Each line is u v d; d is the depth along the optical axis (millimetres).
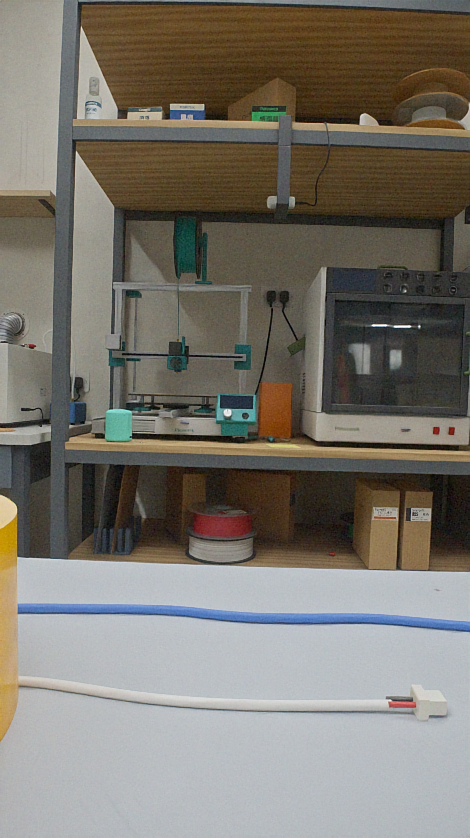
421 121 1310
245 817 99
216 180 1541
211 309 1855
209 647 169
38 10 1809
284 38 1385
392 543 1370
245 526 1427
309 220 1806
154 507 1893
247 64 1505
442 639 179
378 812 101
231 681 149
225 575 239
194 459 1271
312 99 1678
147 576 235
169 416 1330
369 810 101
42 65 1819
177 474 1613
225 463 1271
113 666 155
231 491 1661
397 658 165
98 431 1400
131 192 1650
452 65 1465
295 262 1843
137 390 1873
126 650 165
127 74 1567
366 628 187
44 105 1826
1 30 1814
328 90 1623
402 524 1377
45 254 1853
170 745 120
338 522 1887
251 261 1845
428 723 130
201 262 1681
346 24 1319
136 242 1847
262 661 161
